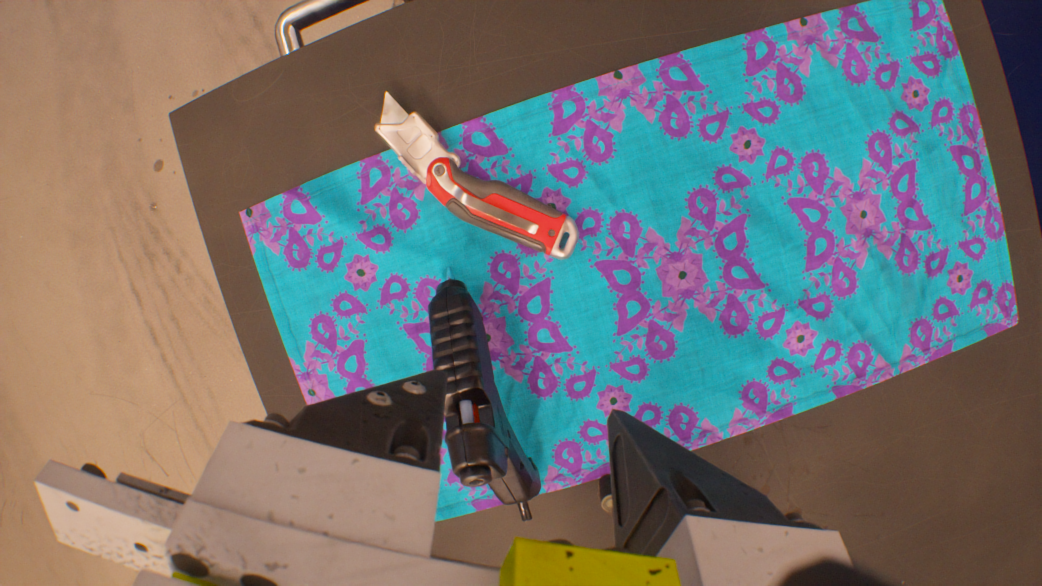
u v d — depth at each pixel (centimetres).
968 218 39.0
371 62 40.3
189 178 42.2
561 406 42.5
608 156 40.1
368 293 42.3
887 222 39.4
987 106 37.8
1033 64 57.1
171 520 9.3
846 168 39.1
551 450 43.0
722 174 39.8
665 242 40.6
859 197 39.3
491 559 44.7
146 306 141.4
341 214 41.7
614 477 16.7
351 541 9.2
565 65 39.6
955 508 42.0
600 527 43.8
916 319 40.2
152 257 139.5
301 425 11.6
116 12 131.6
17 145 138.2
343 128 41.0
